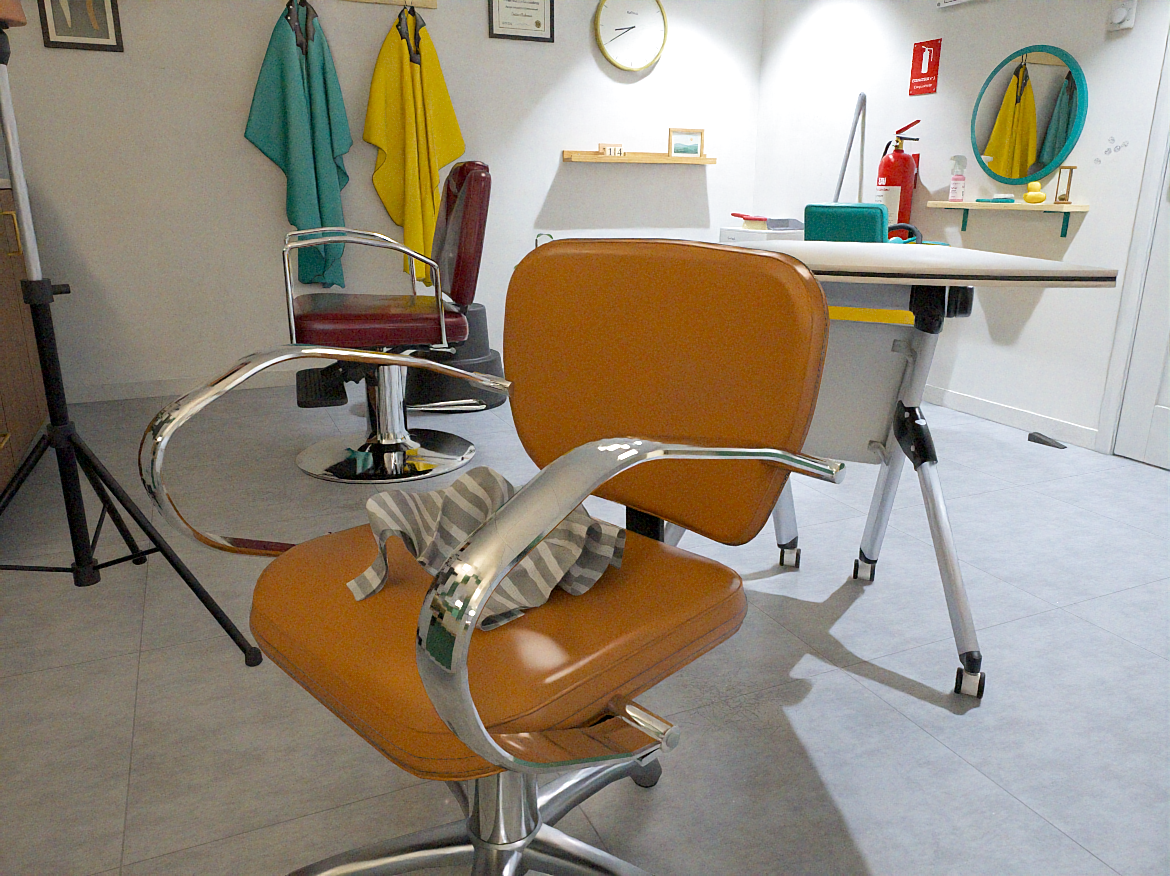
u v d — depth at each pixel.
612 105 4.165
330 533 1.153
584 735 0.722
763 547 2.165
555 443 1.182
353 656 0.823
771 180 4.466
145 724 1.439
